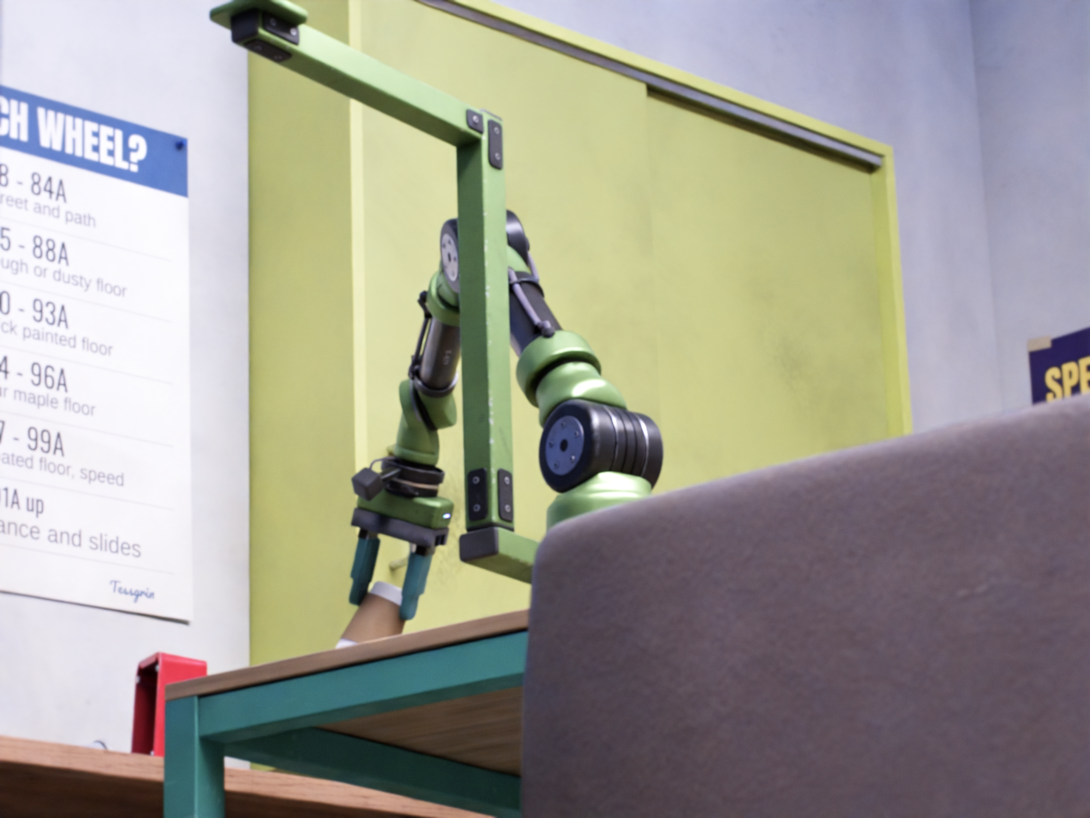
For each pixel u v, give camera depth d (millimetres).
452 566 3663
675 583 1372
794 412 4181
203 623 3633
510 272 2964
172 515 3635
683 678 1353
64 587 3507
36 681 3455
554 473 2812
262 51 2503
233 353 3764
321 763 2801
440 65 3855
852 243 4355
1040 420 1282
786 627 1326
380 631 3323
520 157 3912
